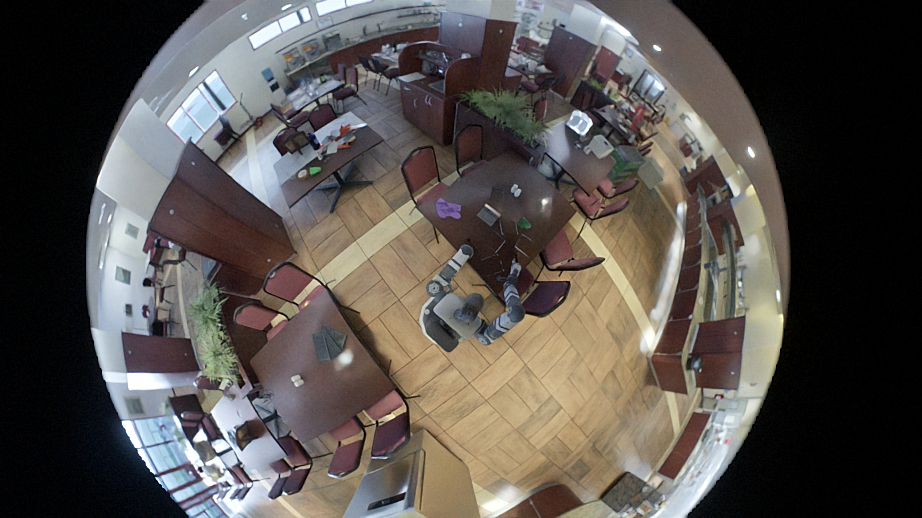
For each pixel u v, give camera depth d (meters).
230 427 0.984
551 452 1.661
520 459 1.664
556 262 1.835
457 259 1.210
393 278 2.246
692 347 1.070
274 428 1.653
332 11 1.776
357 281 2.232
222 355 1.032
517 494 1.464
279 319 2.086
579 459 1.568
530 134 1.609
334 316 1.406
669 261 2.364
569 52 2.182
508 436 1.774
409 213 2.448
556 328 2.110
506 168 1.761
